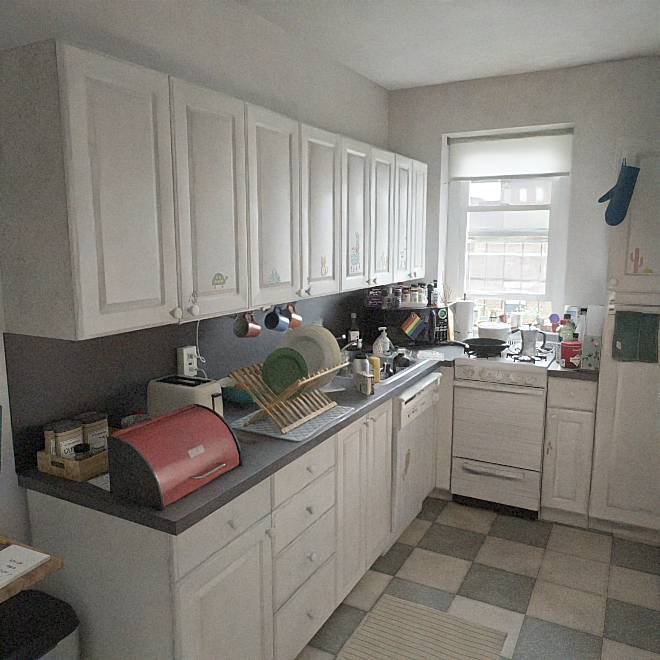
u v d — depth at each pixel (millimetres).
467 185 4031
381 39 2958
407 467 2969
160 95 1714
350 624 2441
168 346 2269
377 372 2695
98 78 1527
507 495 3327
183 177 1825
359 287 3044
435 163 3902
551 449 3204
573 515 3268
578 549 3025
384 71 3527
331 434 2175
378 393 2633
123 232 1630
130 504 1540
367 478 2570
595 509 3139
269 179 2242
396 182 3383
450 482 3501
